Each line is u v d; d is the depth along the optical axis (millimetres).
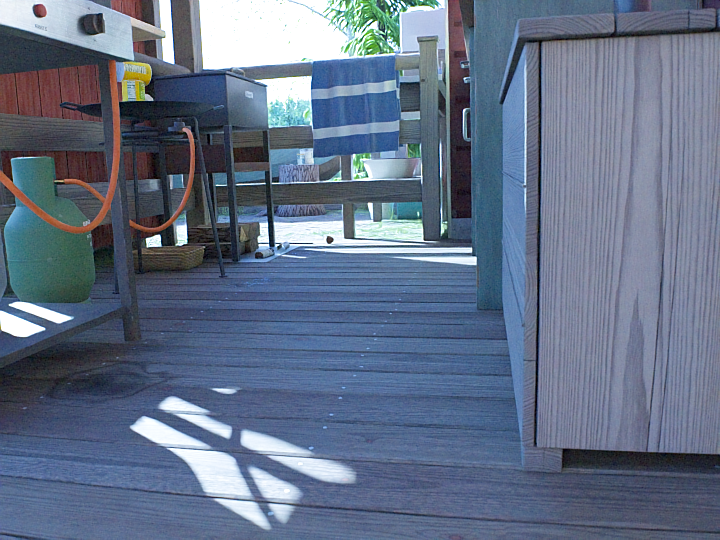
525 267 742
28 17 1057
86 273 1741
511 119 1046
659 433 742
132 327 1480
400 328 1524
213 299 1942
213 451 901
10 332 1249
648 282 714
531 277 742
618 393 744
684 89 670
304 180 5049
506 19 1543
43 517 721
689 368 722
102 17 1220
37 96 2415
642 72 676
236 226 2682
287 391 1130
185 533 685
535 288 743
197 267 2605
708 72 662
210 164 2647
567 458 828
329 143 3202
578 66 689
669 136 682
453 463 831
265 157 3092
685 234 697
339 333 1498
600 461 815
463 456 848
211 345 1433
